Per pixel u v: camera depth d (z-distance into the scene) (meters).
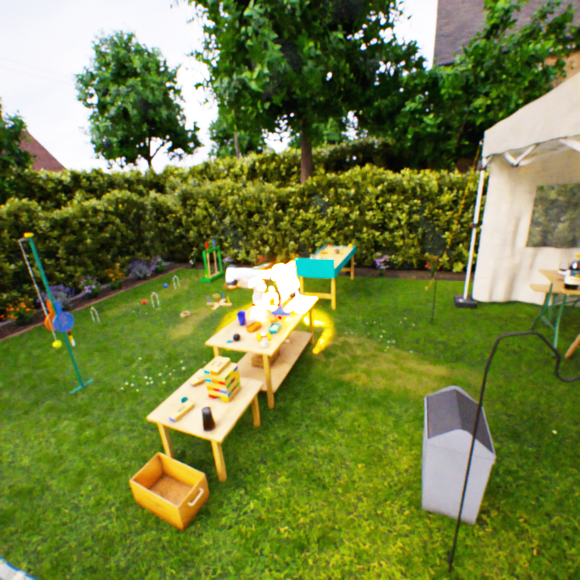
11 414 2.938
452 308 4.384
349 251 5.561
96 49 15.190
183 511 1.774
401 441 2.272
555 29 6.402
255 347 2.577
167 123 17.430
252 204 7.015
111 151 15.684
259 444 2.360
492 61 7.922
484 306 4.362
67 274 6.203
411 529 1.713
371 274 6.167
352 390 2.867
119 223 7.207
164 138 18.840
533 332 1.007
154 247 8.217
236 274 2.774
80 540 1.799
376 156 11.361
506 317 3.995
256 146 36.250
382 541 1.669
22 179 10.350
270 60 5.761
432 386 2.834
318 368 3.224
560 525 1.673
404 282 5.569
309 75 5.934
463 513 1.701
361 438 2.336
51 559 1.716
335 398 2.785
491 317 4.029
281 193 6.567
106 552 1.727
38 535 1.846
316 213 6.537
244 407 2.153
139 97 15.163
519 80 6.195
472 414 1.687
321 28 6.386
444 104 7.690
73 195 11.884
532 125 2.126
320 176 6.306
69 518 1.929
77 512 1.962
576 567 1.496
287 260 7.417
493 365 3.035
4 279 5.254
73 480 2.179
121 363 3.673
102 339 4.341
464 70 6.620
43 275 2.853
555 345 3.048
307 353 3.551
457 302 4.357
